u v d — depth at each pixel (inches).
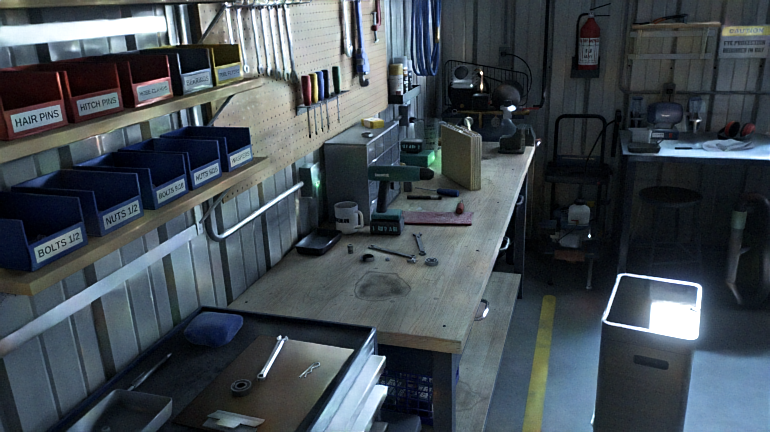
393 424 85.60
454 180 107.61
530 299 141.33
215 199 64.25
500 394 108.50
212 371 50.82
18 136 32.22
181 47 53.68
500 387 110.41
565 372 113.98
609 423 76.41
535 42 149.60
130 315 52.40
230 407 46.00
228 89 49.06
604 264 154.87
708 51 139.27
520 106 155.55
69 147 44.99
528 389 109.55
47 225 37.74
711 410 102.36
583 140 154.35
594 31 140.71
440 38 154.84
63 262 34.81
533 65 151.45
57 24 43.03
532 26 148.64
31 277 33.03
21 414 42.54
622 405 74.86
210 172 49.13
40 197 37.17
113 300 50.32
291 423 43.99
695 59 140.55
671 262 138.15
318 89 80.44
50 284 33.60
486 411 94.35
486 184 105.26
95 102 37.13
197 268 61.25
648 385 72.57
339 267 75.21
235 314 59.95
